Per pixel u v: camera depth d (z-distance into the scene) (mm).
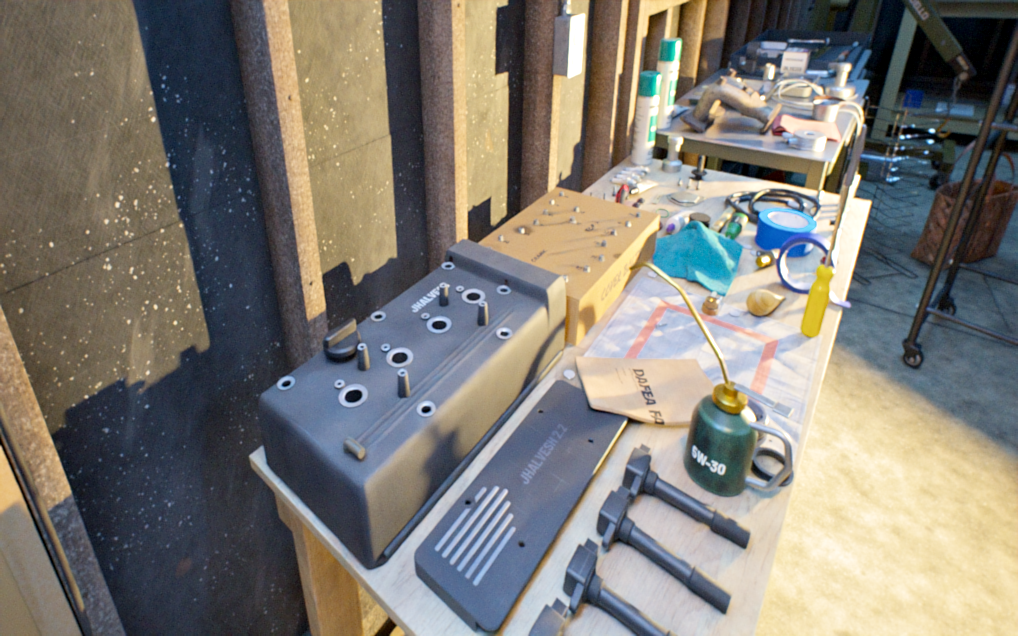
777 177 2906
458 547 636
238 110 788
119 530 783
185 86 722
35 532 614
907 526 1593
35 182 615
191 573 901
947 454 1792
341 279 1021
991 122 1794
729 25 2721
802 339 939
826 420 1946
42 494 610
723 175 1572
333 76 906
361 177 1003
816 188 1494
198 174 762
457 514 673
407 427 673
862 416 1950
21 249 619
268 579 1047
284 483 758
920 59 4593
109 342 716
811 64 2237
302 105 871
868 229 3088
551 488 696
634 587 607
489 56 1234
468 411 740
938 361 2159
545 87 1328
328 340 771
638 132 1651
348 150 966
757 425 661
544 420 794
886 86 4158
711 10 2356
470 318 859
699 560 627
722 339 954
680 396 829
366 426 679
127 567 806
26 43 581
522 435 773
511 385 824
